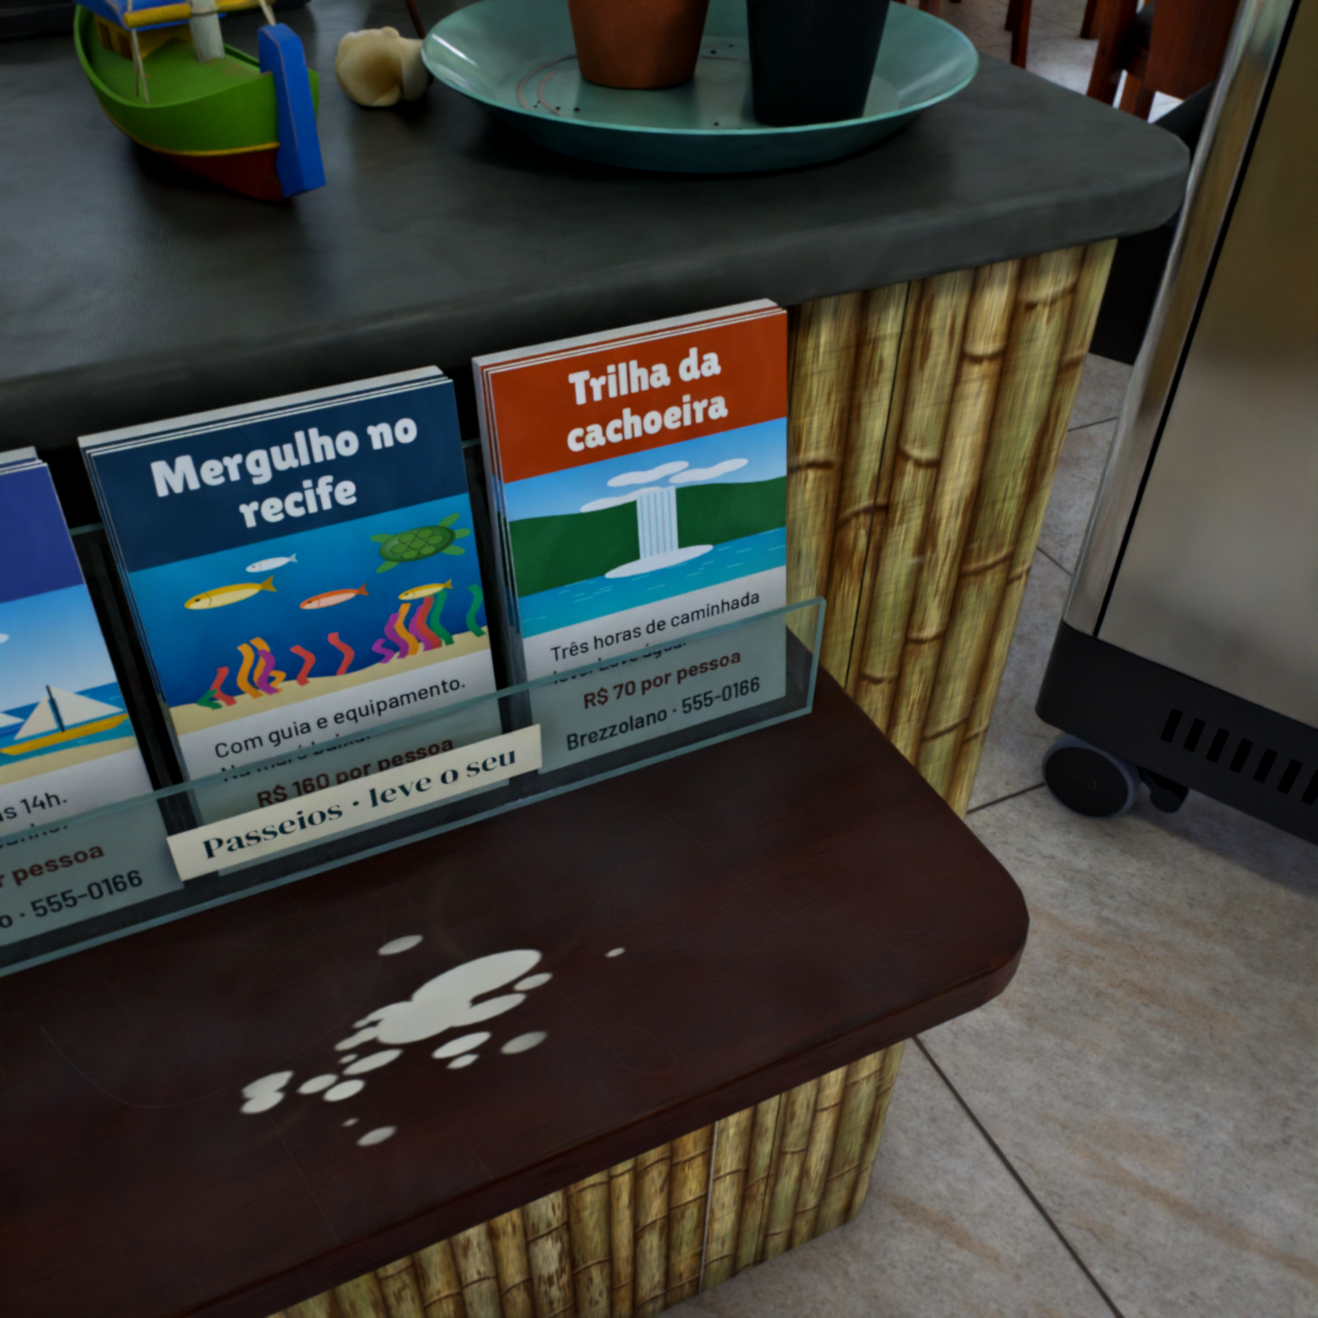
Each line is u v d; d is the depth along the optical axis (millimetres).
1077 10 3917
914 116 454
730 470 422
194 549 358
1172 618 1161
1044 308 510
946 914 406
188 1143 345
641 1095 357
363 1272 337
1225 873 1308
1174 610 1155
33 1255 322
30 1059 365
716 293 410
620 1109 354
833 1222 1014
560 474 396
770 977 388
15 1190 335
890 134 471
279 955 393
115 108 440
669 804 442
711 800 443
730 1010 379
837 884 415
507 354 377
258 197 434
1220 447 1052
